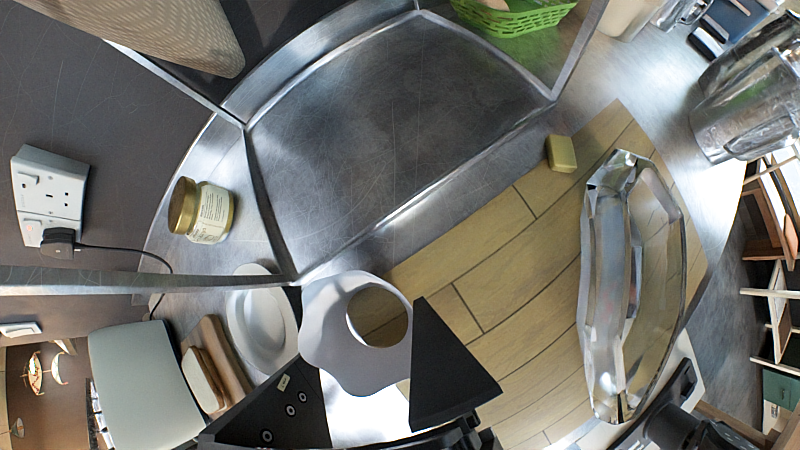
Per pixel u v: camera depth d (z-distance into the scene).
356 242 0.159
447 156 0.163
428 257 0.157
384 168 0.173
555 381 0.115
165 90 0.110
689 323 0.454
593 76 0.142
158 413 0.109
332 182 0.182
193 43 0.055
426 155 0.167
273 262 0.189
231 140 0.233
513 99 0.157
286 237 0.185
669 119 0.104
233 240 0.209
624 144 0.125
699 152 0.083
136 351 0.138
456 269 0.151
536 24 0.151
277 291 0.169
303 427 0.072
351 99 0.194
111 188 0.111
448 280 0.151
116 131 0.083
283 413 0.069
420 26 0.197
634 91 0.124
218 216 0.186
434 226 0.161
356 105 0.191
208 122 0.183
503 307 0.139
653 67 0.112
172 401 0.147
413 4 0.192
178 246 0.255
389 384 0.109
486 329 0.139
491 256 0.147
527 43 0.166
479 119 0.162
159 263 0.266
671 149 0.103
